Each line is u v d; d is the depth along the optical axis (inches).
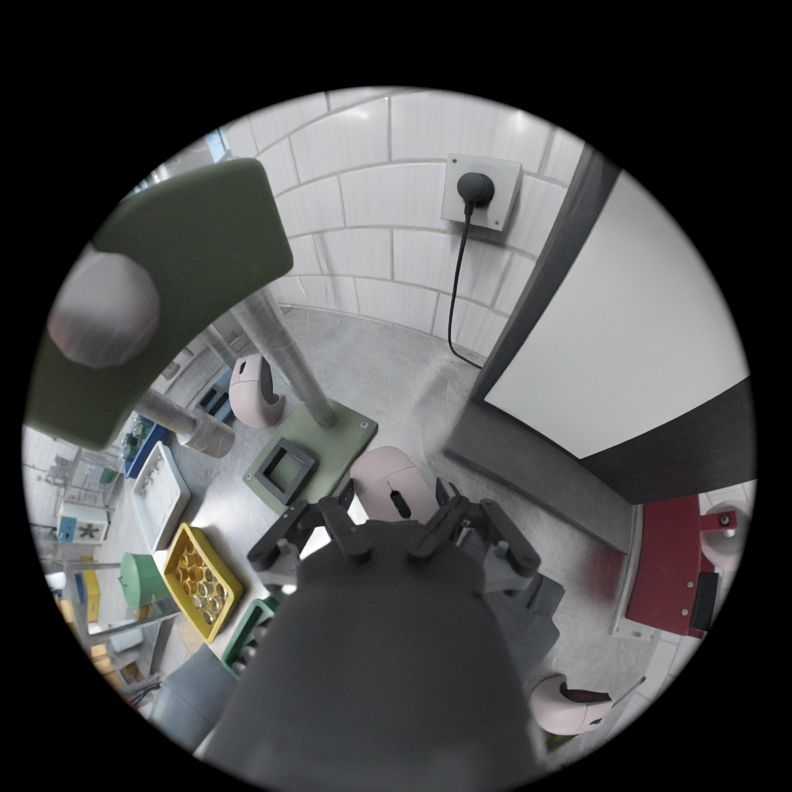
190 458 9.54
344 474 8.81
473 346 12.06
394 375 11.51
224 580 5.81
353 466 6.95
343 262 10.14
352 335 13.47
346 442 9.13
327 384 11.38
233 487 8.77
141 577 16.21
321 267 11.18
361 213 6.21
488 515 3.54
